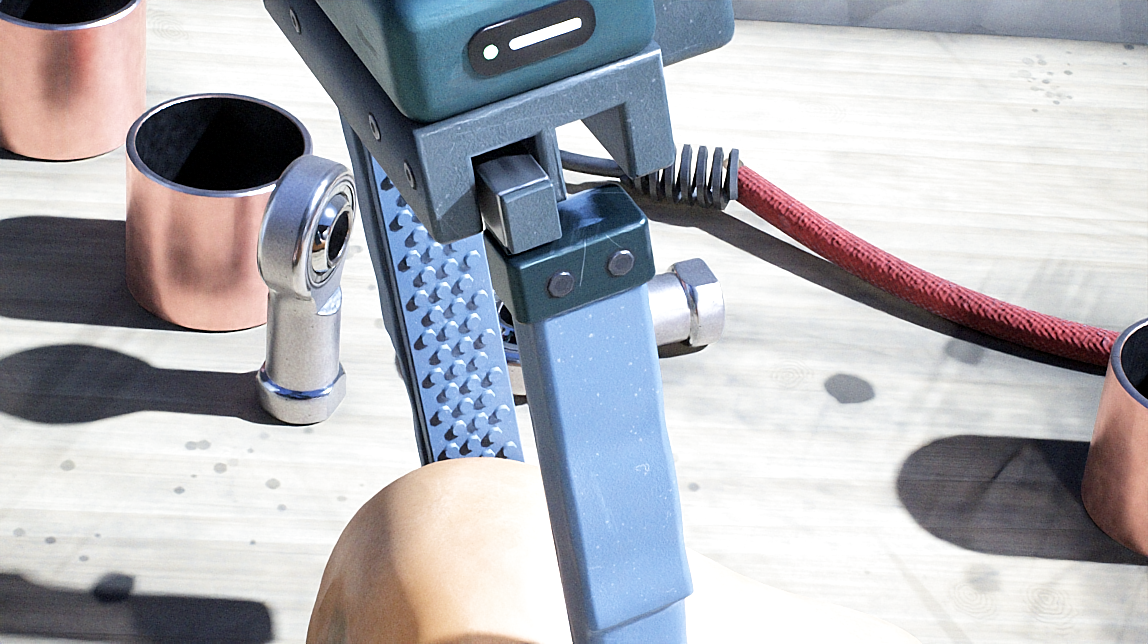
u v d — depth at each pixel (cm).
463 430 58.2
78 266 70.5
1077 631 63.7
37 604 61.9
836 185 75.5
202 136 70.4
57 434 65.9
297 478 65.4
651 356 48.4
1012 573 64.9
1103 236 74.7
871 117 77.9
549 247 46.7
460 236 46.9
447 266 56.3
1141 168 77.1
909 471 67.2
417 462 66.2
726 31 50.0
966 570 64.9
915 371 70.0
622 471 49.3
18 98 72.7
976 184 76.0
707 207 73.8
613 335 47.9
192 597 62.4
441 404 57.9
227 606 62.2
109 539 63.5
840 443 67.8
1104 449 65.4
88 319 69.1
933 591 64.3
